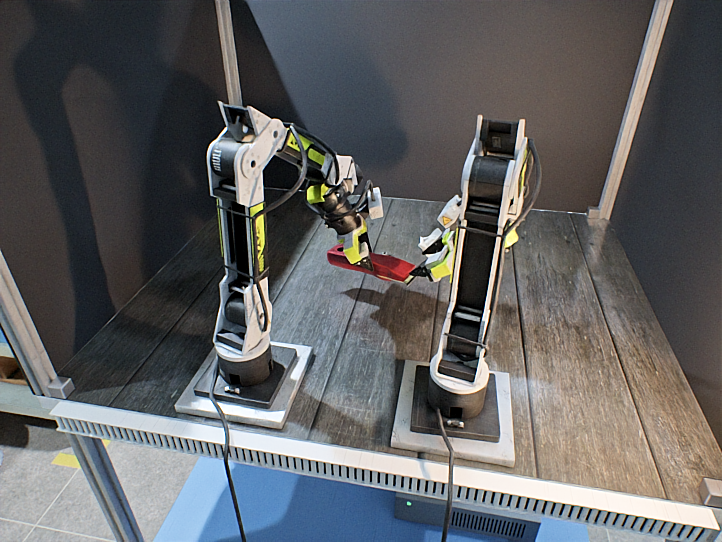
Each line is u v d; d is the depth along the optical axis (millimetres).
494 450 778
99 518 1626
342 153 1569
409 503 1331
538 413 863
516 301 1139
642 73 1267
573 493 739
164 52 1174
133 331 1051
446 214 919
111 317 1084
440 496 779
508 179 643
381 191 1612
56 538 1571
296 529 1357
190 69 1292
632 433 827
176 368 957
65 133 905
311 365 964
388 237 1394
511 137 666
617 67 1297
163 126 1201
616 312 1104
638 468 771
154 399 891
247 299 809
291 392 881
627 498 732
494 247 739
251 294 815
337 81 1455
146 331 1051
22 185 826
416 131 1487
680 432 829
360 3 1336
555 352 994
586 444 809
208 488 1461
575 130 1399
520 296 1155
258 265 805
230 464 1530
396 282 1205
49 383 890
